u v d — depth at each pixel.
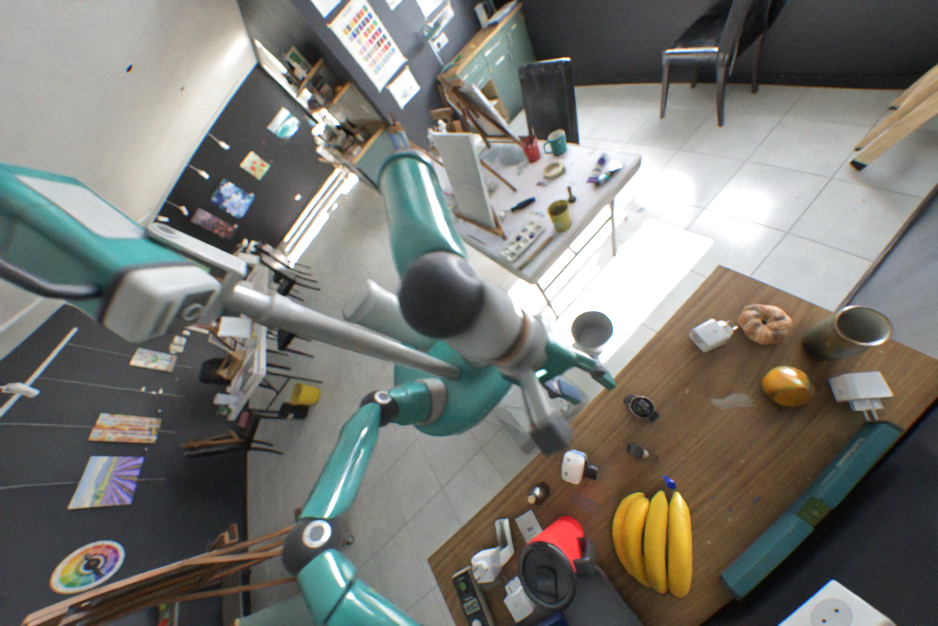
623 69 2.068
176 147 3.909
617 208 1.744
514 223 1.197
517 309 0.205
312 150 6.649
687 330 0.551
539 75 1.278
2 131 1.099
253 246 6.696
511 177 1.343
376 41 2.052
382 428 2.176
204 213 6.006
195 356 4.019
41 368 2.304
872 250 0.958
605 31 1.902
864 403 0.341
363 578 1.727
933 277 0.534
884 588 0.224
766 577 0.358
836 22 1.054
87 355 2.767
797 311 0.456
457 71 2.225
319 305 3.911
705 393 0.495
